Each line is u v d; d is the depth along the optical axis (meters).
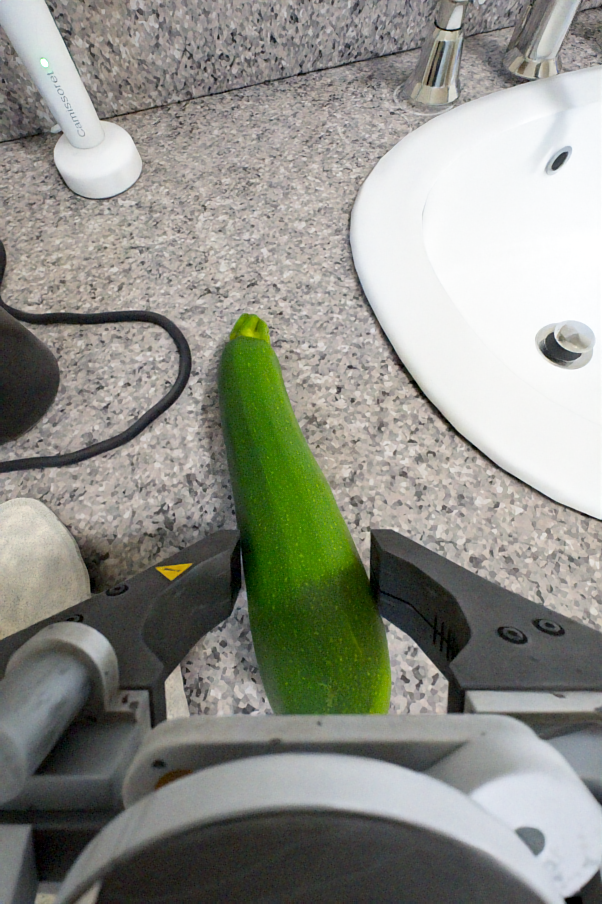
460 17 0.247
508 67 0.295
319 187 0.255
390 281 0.208
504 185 0.307
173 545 0.167
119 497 0.176
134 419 0.191
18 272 0.231
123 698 0.055
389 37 0.303
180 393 0.193
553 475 0.165
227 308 0.217
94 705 0.053
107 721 0.053
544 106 0.266
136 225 0.245
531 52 0.283
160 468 0.181
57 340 0.211
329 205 0.248
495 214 0.331
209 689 0.146
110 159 0.242
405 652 0.149
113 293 0.223
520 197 0.326
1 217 0.251
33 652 0.051
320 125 0.281
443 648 0.089
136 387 0.198
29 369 0.173
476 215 0.321
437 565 0.101
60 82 0.209
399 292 0.205
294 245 0.235
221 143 0.275
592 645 0.066
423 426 0.186
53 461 0.177
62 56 0.203
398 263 0.213
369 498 0.173
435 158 0.247
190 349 0.207
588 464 0.165
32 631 0.071
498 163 0.283
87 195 0.252
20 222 0.248
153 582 0.092
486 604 0.080
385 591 0.114
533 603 0.080
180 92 0.290
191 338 0.210
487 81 0.298
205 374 0.200
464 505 0.171
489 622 0.073
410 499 0.172
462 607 0.079
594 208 0.359
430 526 0.168
